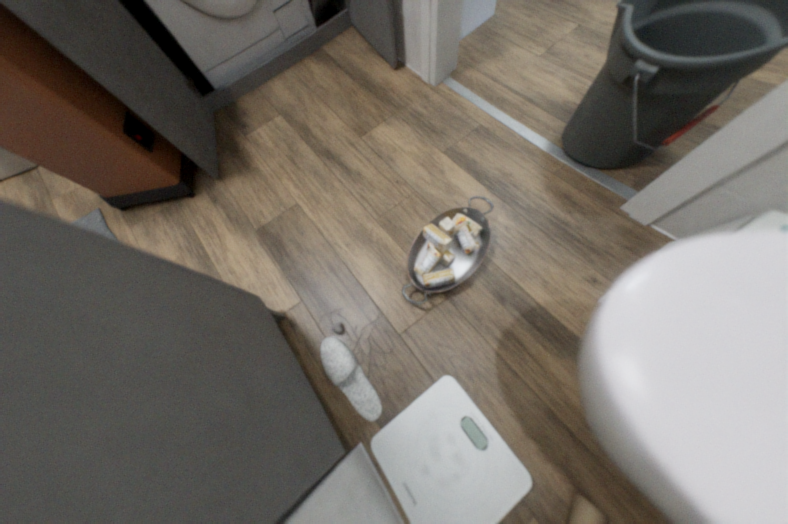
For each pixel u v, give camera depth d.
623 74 0.694
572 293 0.765
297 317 0.855
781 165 0.581
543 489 0.624
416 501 0.626
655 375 0.298
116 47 0.879
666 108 0.705
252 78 1.280
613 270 0.774
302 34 1.319
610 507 0.604
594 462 0.630
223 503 0.315
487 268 0.826
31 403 0.249
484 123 1.041
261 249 0.973
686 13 0.764
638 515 0.597
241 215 1.045
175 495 0.283
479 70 1.145
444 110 1.097
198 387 0.383
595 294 0.756
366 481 0.606
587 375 0.377
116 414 0.286
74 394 0.272
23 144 0.875
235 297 0.655
